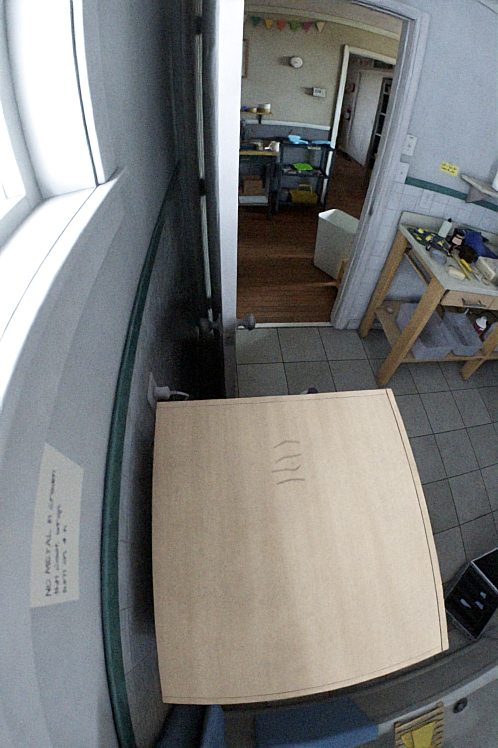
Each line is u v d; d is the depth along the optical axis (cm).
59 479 25.3
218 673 28.6
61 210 30.0
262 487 44.9
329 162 294.7
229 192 49.9
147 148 58.7
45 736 7.3
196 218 137.9
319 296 236.3
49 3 9.2
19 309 19.7
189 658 29.7
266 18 148.2
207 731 27.8
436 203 131.3
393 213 139.4
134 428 53.7
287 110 241.8
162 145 75.7
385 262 168.2
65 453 27.7
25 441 19.4
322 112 242.5
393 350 169.4
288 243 280.4
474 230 136.4
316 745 50.0
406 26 54.5
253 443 49.0
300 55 185.5
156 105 61.2
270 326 214.7
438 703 54.0
